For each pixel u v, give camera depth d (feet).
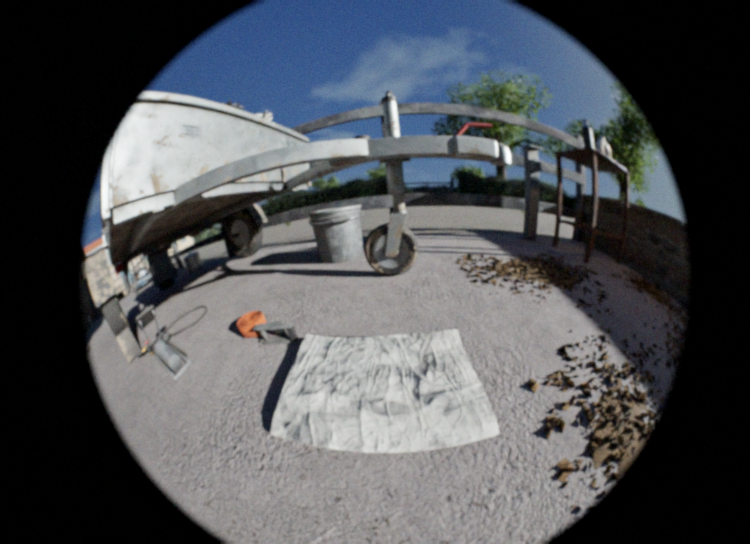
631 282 1.211
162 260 2.908
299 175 2.352
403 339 1.217
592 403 0.415
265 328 1.229
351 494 0.390
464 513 0.253
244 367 1.030
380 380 0.938
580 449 0.252
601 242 2.729
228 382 0.874
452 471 0.454
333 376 0.969
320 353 1.138
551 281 1.756
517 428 0.544
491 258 2.616
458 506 0.292
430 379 0.901
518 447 0.453
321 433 0.632
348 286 2.177
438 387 0.843
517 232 4.698
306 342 1.213
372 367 1.032
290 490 0.358
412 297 1.824
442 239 3.944
